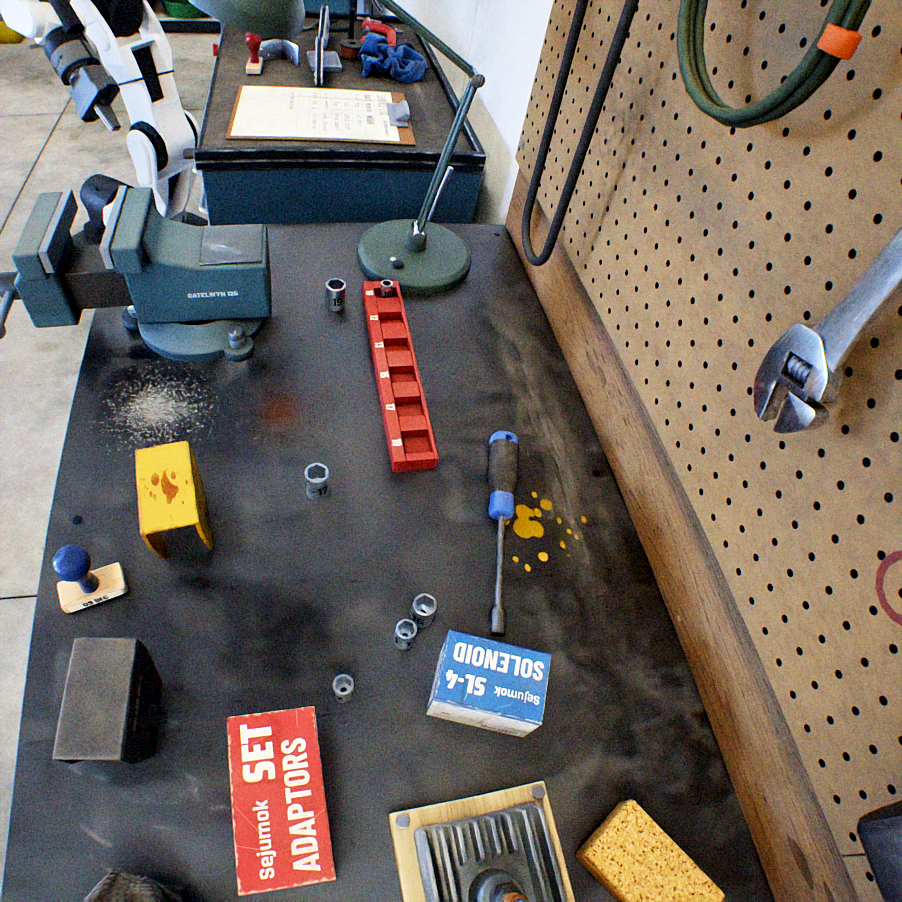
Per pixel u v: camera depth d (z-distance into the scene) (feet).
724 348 1.469
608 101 1.862
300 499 1.972
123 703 1.273
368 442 2.155
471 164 3.144
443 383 2.384
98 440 1.966
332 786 1.479
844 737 1.147
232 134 2.921
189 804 1.386
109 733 1.228
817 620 1.223
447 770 1.551
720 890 1.372
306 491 1.978
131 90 4.502
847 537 1.135
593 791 1.572
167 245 2.042
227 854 1.336
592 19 1.883
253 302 2.231
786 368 1.097
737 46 1.267
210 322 2.380
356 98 3.384
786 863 1.399
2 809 3.459
